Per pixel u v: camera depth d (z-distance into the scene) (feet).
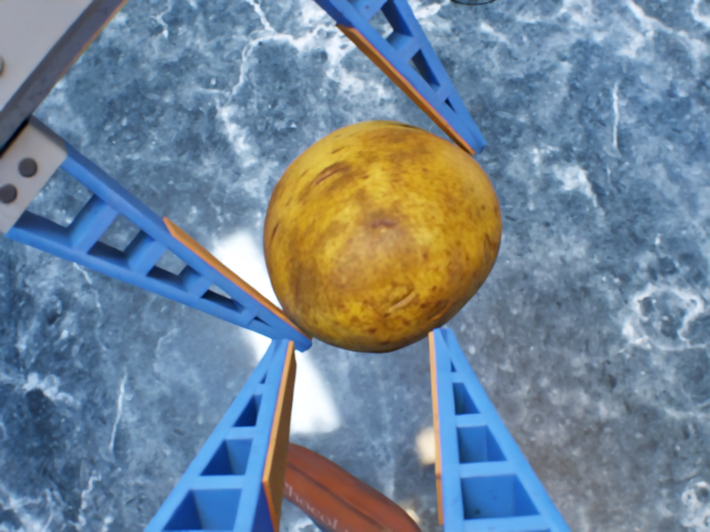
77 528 1.831
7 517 1.855
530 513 0.514
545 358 1.855
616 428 1.784
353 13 0.726
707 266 1.883
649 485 1.734
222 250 2.026
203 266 0.758
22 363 1.983
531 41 2.135
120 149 2.156
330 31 2.209
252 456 0.569
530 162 2.019
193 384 1.921
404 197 0.717
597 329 1.864
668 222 1.930
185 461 1.861
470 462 0.594
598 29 2.129
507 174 2.014
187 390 1.917
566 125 2.042
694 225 1.920
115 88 2.226
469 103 2.090
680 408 1.782
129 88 2.220
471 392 0.611
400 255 0.696
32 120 0.680
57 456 1.894
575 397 1.818
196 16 2.279
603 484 1.747
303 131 2.112
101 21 0.665
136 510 1.833
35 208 2.127
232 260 2.014
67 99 2.234
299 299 0.743
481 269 0.748
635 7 2.143
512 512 0.548
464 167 0.770
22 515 1.853
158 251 0.737
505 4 2.183
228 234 2.038
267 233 0.822
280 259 0.767
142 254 0.739
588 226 1.948
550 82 2.088
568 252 1.932
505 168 2.020
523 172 2.012
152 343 1.965
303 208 0.761
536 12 2.165
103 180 0.705
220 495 0.546
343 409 1.865
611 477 1.750
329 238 0.714
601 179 1.985
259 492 0.539
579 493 1.747
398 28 0.774
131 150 2.151
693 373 1.804
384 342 0.732
